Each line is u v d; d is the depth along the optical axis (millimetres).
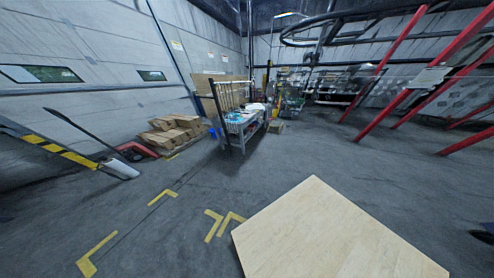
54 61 1272
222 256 803
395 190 1278
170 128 2132
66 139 1456
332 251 761
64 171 1539
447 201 1163
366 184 1350
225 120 1393
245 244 793
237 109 1949
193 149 2018
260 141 2275
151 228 954
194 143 2205
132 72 1874
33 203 1145
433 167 1608
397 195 1223
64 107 1382
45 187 1313
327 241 808
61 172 1523
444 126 2988
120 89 1774
